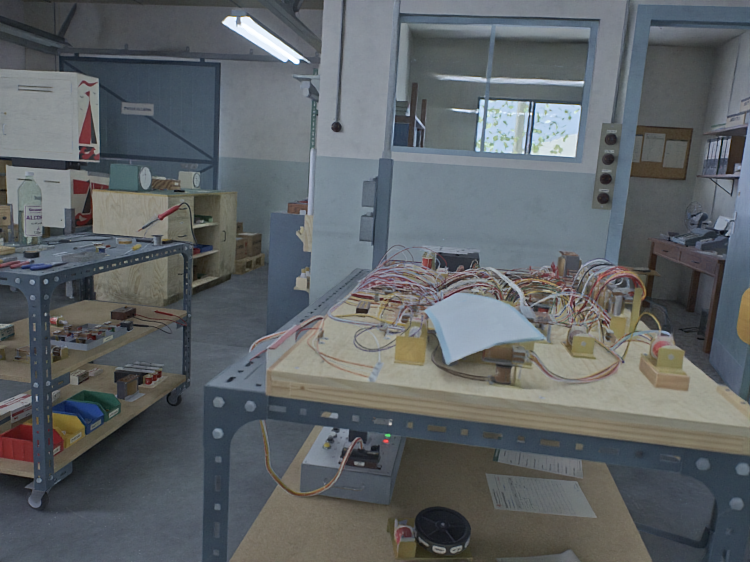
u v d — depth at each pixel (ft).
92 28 23.514
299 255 12.491
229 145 23.397
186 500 6.784
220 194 18.241
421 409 2.628
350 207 11.395
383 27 10.785
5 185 20.196
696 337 16.247
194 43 22.976
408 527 3.443
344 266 11.596
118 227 15.417
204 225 17.416
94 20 23.450
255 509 6.699
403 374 2.774
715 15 9.896
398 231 11.324
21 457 6.451
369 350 3.114
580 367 3.068
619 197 10.578
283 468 7.655
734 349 11.955
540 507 4.077
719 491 2.507
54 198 15.499
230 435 2.822
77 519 6.295
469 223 11.094
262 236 23.771
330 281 11.688
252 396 2.773
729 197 18.108
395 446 4.330
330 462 4.027
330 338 3.289
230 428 2.817
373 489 3.938
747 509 2.501
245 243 21.619
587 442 2.575
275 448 8.185
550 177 10.741
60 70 23.711
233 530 6.287
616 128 10.395
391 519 3.653
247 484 7.213
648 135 20.938
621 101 10.362
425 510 3.622
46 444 6.160
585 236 10.808
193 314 15.069
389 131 6.366
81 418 7.133
